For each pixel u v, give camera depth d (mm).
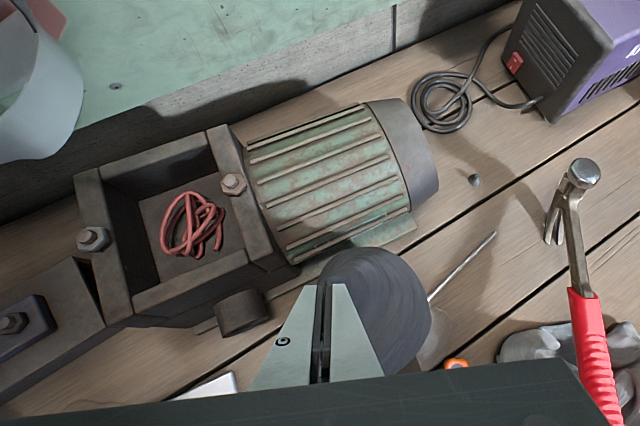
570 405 72
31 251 447
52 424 59
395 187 413
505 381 76
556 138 604
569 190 483
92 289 442
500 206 550
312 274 470
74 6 286
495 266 518
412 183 419
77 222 465
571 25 471
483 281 508
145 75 364
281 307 463
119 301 315
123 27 318
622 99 651
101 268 322
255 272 371
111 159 477
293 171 382
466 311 492
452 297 495
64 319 399
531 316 501
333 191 389
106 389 411
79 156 446
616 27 459
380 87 593
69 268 416
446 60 629
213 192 414
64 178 459
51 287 408
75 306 405
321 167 389
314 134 408
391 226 505
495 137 590
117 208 355
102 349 423
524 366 80
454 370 77
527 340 439
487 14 677
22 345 377
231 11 361
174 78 385
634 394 446
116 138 455
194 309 378
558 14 481
